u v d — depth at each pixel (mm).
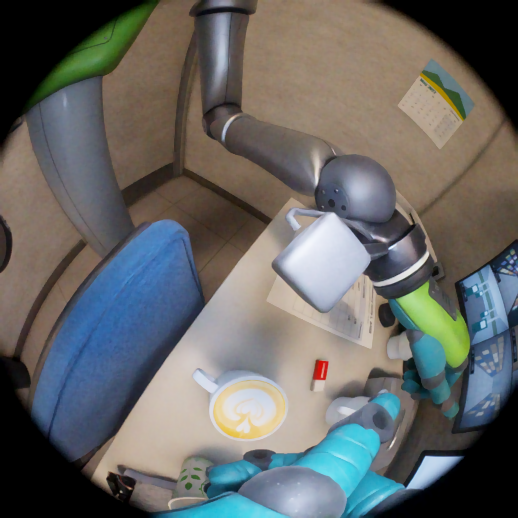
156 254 106
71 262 624
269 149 145
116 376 80
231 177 1213
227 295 258
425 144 396
